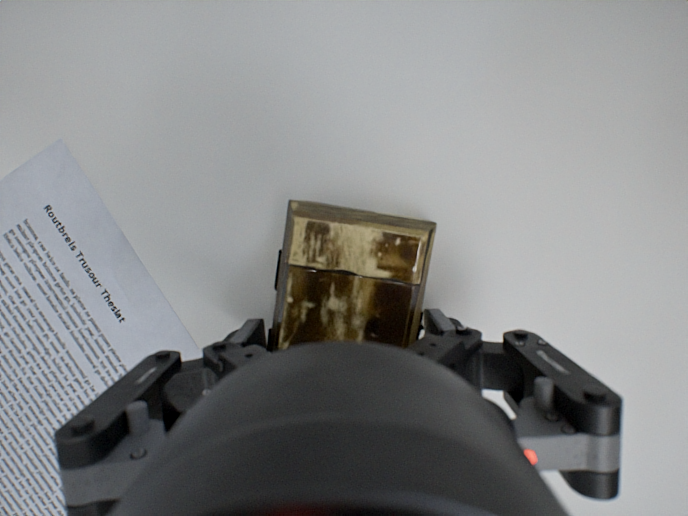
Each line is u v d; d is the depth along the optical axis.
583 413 0.104
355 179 0.212
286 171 0.214
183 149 0.215
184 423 0.068
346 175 0.212
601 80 0.199
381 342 0.181
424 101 0.205
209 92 0.211
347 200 0.214
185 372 0.151
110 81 0.213
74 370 0.235
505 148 0.206
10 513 0.250
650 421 0.220
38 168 0.221
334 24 0.203
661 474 0.224
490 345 0.160
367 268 0.177
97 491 0.103
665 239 0.207
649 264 0.209
